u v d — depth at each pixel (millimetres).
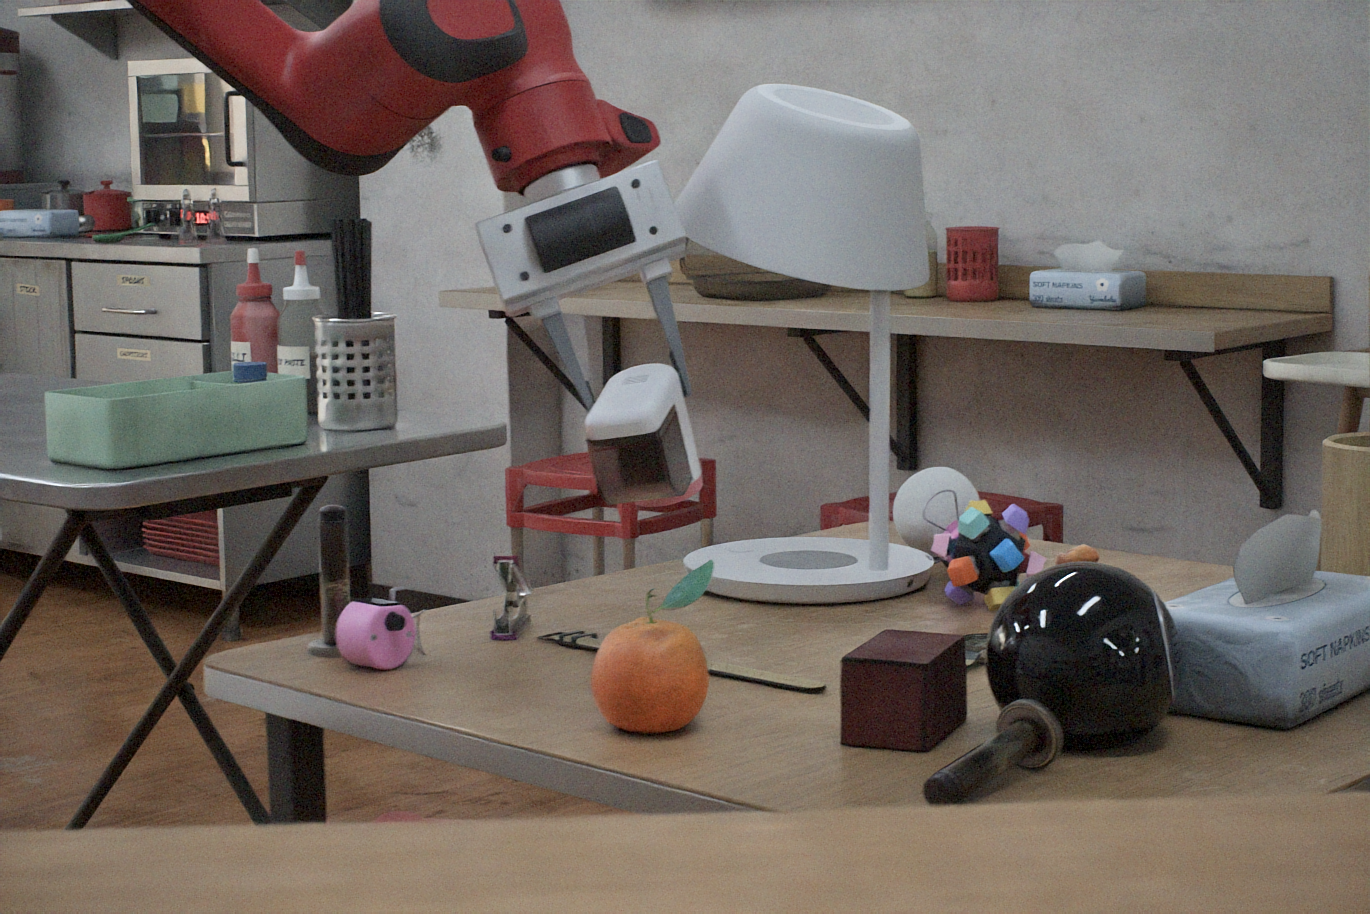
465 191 4940
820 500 4605
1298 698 1333
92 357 5208
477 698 1444
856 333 4502
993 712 1392
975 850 349
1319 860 342
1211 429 4028
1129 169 4074
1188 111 3987
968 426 4357
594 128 1641
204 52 1608
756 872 340
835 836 357
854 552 1817
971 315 3894
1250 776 1248
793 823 364
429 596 5147
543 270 1627
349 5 5312
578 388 1633
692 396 4792
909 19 4339
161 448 2470
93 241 5245
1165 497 4102
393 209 5091
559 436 5051
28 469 2453
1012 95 4212
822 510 3860
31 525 5442
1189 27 3967
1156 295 4049
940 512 1850
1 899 332
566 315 4997
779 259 1666
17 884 338
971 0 4246
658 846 353
